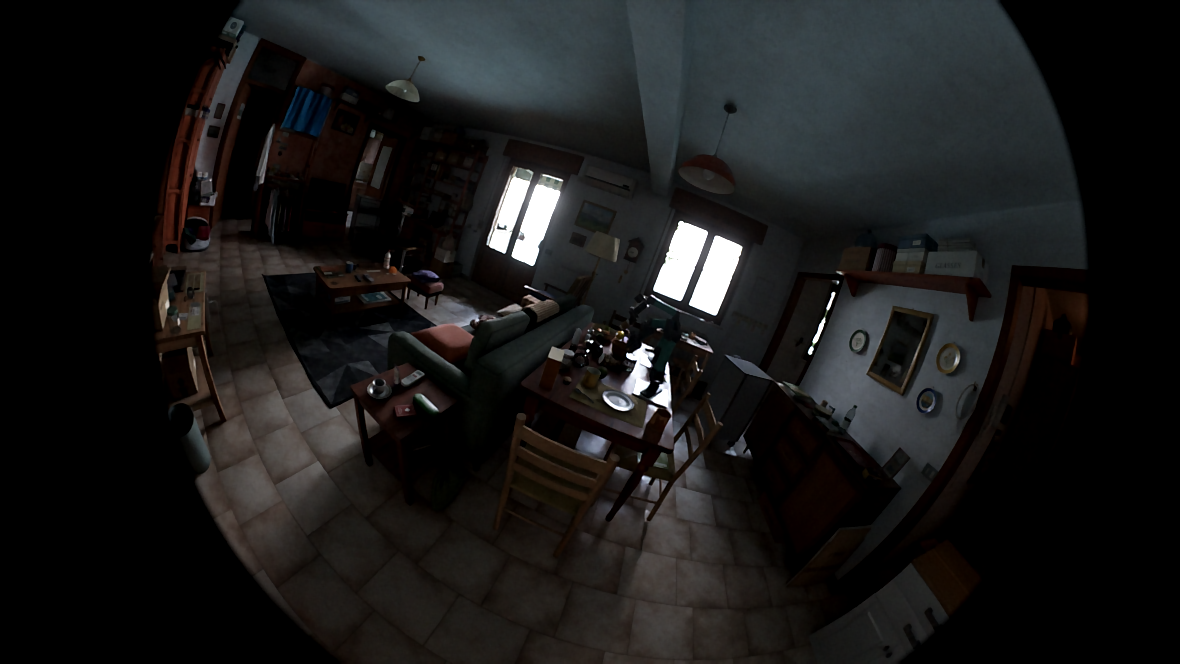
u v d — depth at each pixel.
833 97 0.937
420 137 4.100
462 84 2.318
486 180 4.218
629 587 0.778
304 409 0.738
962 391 0.588
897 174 1.091
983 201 0.560
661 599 0.721
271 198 1.431
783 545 1.110
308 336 1.187
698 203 3.671
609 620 0.568
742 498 1.625
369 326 1.835
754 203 3.161
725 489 1.715
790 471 1.457
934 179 0.840
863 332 1.746
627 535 1.127
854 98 0.843
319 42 0.934
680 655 0.382
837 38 0.591
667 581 0.841
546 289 4.087
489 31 1.310
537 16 1.125
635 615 0.613
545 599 0.610
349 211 4.878
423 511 0.775
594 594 0.702
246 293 0.829
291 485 0.345
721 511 1.456
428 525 0.720
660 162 2.504
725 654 0.355
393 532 0.571
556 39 1.352
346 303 1.697
